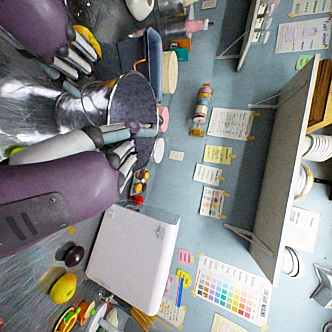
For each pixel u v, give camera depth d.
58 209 0.076
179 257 0.846
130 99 0.368
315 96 0.537
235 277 0.743
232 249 0.763
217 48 0.905
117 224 0.482
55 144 0.079
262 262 0.598
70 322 0.437
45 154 0.074
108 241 0.474
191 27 0.698
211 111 0.876
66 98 0.276
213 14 0.938
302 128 0.530
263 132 0.771
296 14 0.777
